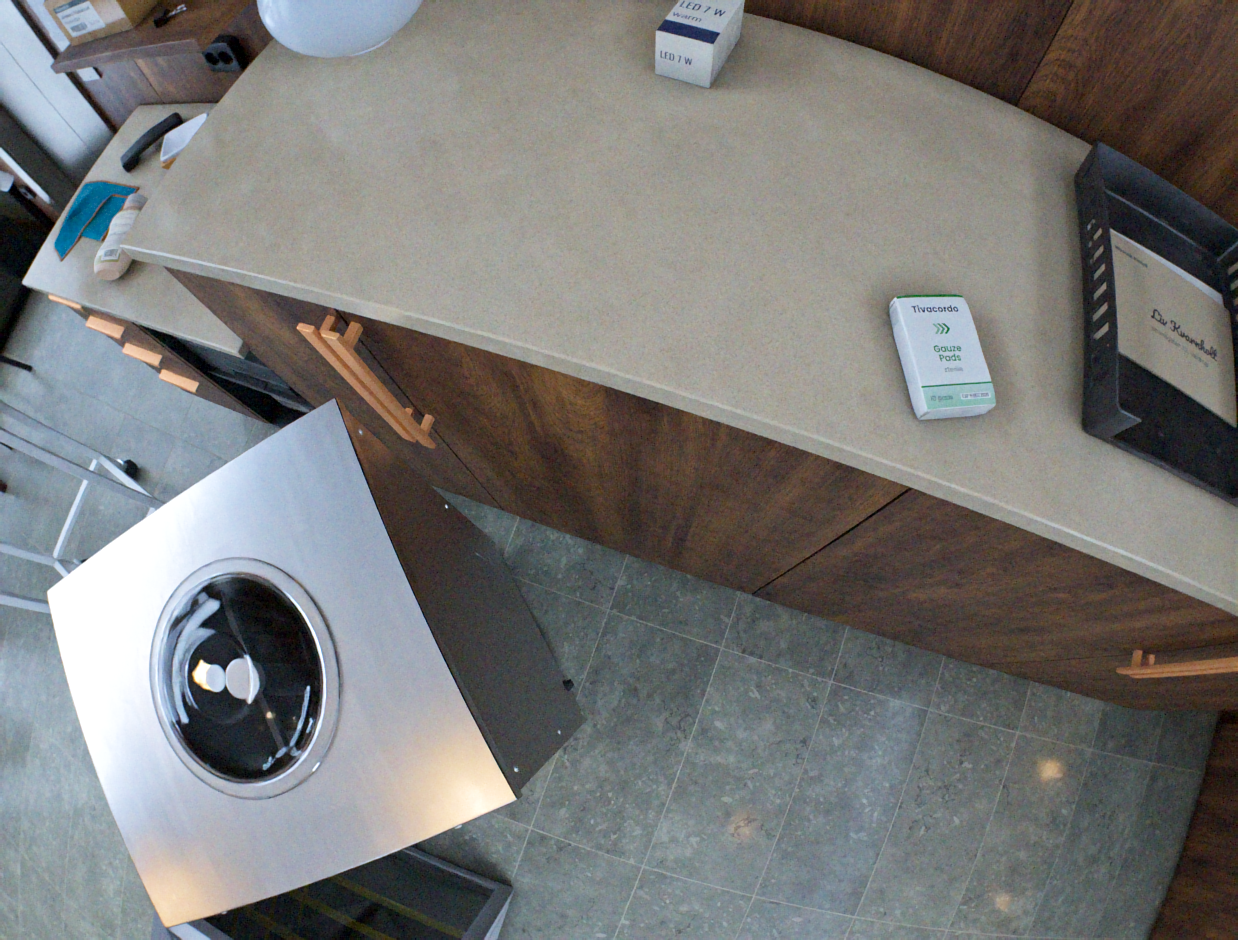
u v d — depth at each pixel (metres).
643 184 0.577
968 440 0.509
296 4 0.505
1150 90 0.484
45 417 1.881
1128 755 1.517
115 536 1.753
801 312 0.540
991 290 0.546
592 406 0.680
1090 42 0.477
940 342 0.503
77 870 1.441
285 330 0.777
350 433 0.733
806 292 0.545
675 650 1.655
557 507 1.287
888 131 0.597
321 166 0.599
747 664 1.641
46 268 0.985
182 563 0.693
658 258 0.555
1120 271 0.544
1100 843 1.449
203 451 1.820
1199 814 1.405
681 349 0.532
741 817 1.539
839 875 1.486
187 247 0.582
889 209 0.569
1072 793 1.502
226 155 0.616
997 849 1.476
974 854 1.477
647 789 1.564
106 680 0.653
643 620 1.676
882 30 0.607
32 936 1.330
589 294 0.547
